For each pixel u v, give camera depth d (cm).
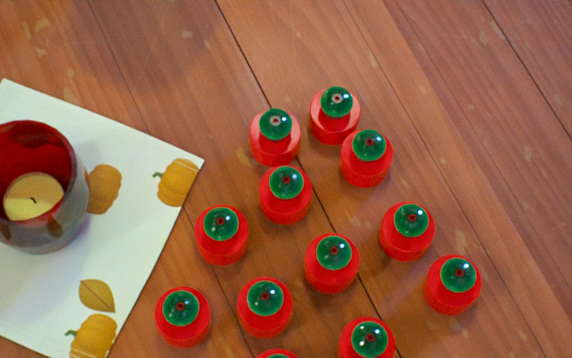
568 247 98.9
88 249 67.0
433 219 66.4
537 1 109.2
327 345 65.2
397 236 65.9
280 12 74.3
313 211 68.6
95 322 65.2
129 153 69.7
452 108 104.1
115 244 67.2
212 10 74.2
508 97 104.8
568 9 108.9
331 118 68.8
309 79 72.3
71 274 66.4
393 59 73.1
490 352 65.3
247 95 71.7
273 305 62.6
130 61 72.4
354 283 66.8
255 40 73.4
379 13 74.5
